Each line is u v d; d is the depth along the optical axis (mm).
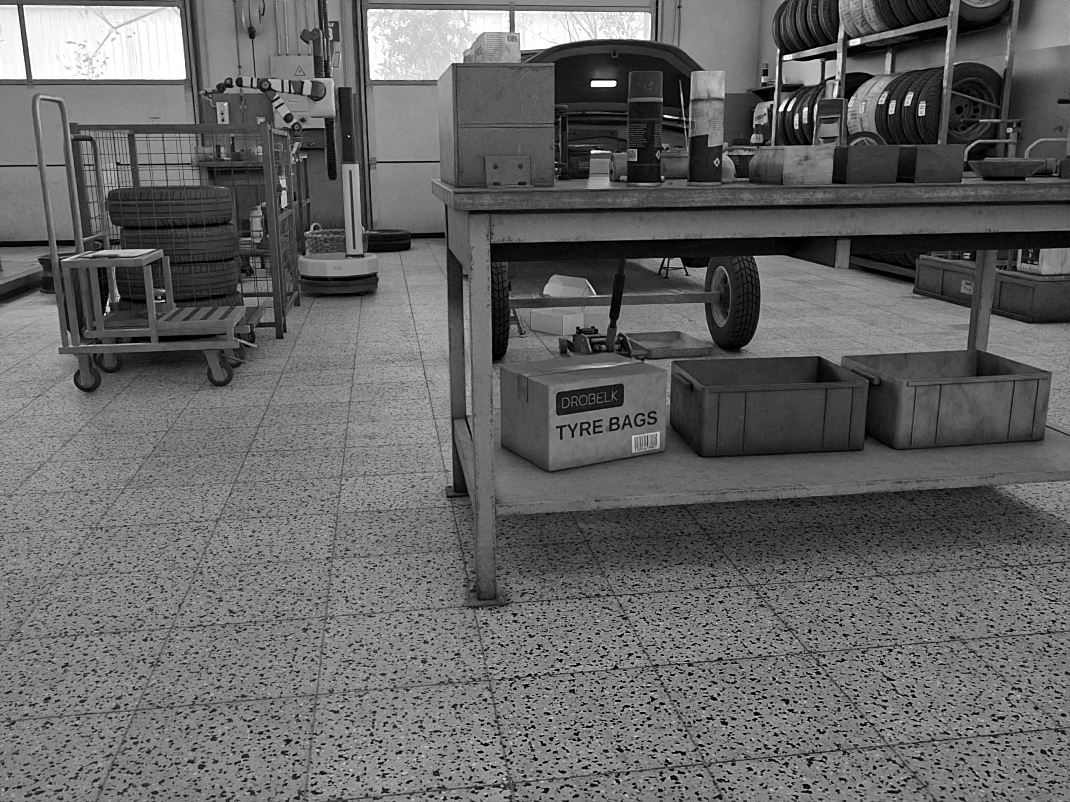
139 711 1669
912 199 1948
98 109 9884
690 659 1824
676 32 10592
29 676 1784
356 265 6350
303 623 1976
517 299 4442
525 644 1884
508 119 1941
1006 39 6531
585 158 2468
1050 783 1460
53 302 6290
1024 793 1438
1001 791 1443
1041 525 2454
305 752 1551
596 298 4495
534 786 1463
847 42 7520
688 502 2071
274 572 2217
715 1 10573
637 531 2437
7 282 6421
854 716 1637
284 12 9954
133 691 1731
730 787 1457
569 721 1629
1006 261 5923
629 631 1932
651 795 1441
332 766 1515
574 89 6324
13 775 1500
